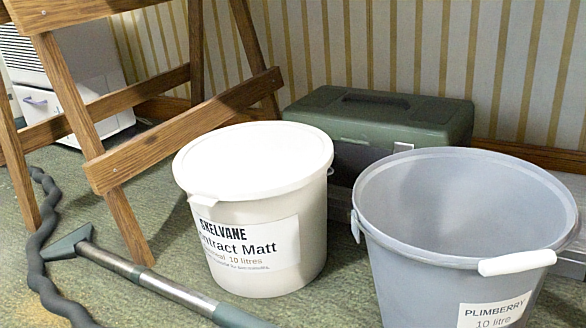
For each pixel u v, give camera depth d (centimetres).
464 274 54.5
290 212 78.8
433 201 80.0
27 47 140.7
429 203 80.1
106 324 85.3
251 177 78.1
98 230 113.9
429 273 56.5
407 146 93.0
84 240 104.7
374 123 96.4
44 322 87.3
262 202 75.9
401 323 66.3
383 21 117.8
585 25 95.7
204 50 154.2
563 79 102.1
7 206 129.3
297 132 93.3
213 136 95.6
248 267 83.0
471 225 79.2
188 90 166.7
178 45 159.6
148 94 138.4
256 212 76.8
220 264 85.8
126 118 161.2
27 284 95.3
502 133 114.3
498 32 104.9
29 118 161.4
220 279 89.2
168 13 155.5
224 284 89.0
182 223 113.1
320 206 84.8
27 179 107.4
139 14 163.0
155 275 90.9
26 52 141.9
